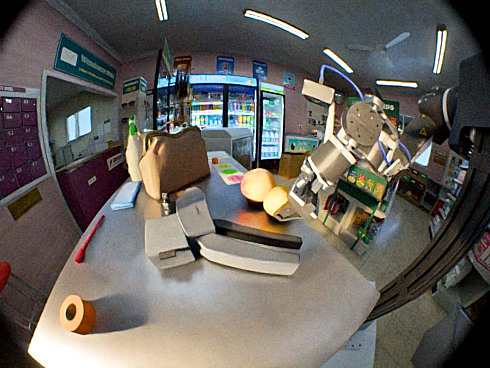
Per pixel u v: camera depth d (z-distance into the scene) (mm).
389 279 372
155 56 1579
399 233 762
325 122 3764
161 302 84
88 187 899
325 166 148
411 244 494
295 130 3529
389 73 820
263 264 126
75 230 620
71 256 65
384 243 766
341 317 54
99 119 1617
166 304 84
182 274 130
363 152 141
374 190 701
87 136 1578
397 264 437
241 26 1171
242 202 299
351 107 102
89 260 85
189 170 357
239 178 421
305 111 3387
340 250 933
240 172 471
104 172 1314
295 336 53
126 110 649
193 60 1969
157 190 284
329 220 1270
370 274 542
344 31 606
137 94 636
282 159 2624
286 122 3339
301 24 863
